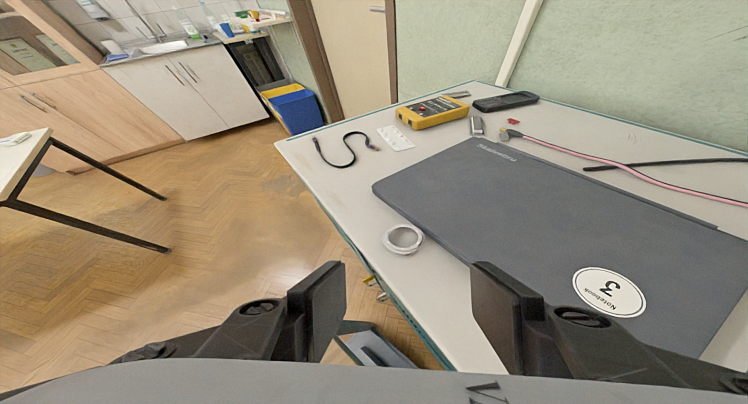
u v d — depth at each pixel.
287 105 1.686
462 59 0.603
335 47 1.307
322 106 1.854
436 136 0.408
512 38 0.467
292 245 1.290
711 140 0.351
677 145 0.333
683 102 0.350
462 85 0.550
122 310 1.118
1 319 1.144
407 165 0.359
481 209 0.261
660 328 0.169
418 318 0.207
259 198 1.589
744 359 0.167
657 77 0.356
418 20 0.638
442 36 0.609
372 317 0.991
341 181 0.347
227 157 1.996
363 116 0.487
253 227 1.410
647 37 0.340
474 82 0.556
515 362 0.058
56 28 1.408
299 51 1.514
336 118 1.877
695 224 0.224
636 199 0.254
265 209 1.509
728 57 0.298
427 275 0.233
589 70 0.415
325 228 1.352
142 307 1.119
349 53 1.227
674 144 0.335
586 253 0.214
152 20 1.774
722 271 0.192
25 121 1.613
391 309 1.006
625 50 0.365
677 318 0.172
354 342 0.814
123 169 2.019
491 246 0.228
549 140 0.370
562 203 0.256
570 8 0.386
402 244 0.261
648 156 0.323
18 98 1.518
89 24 1.650
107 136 1.897
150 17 1.758
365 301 1.040
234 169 1.860
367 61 1.138
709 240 0.211
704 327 0.167
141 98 1.704
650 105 0.380
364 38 1.045
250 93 2.026
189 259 1.289
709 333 0.164
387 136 0.422
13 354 1.023
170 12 1.785
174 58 1.621
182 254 1.318
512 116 0.431
